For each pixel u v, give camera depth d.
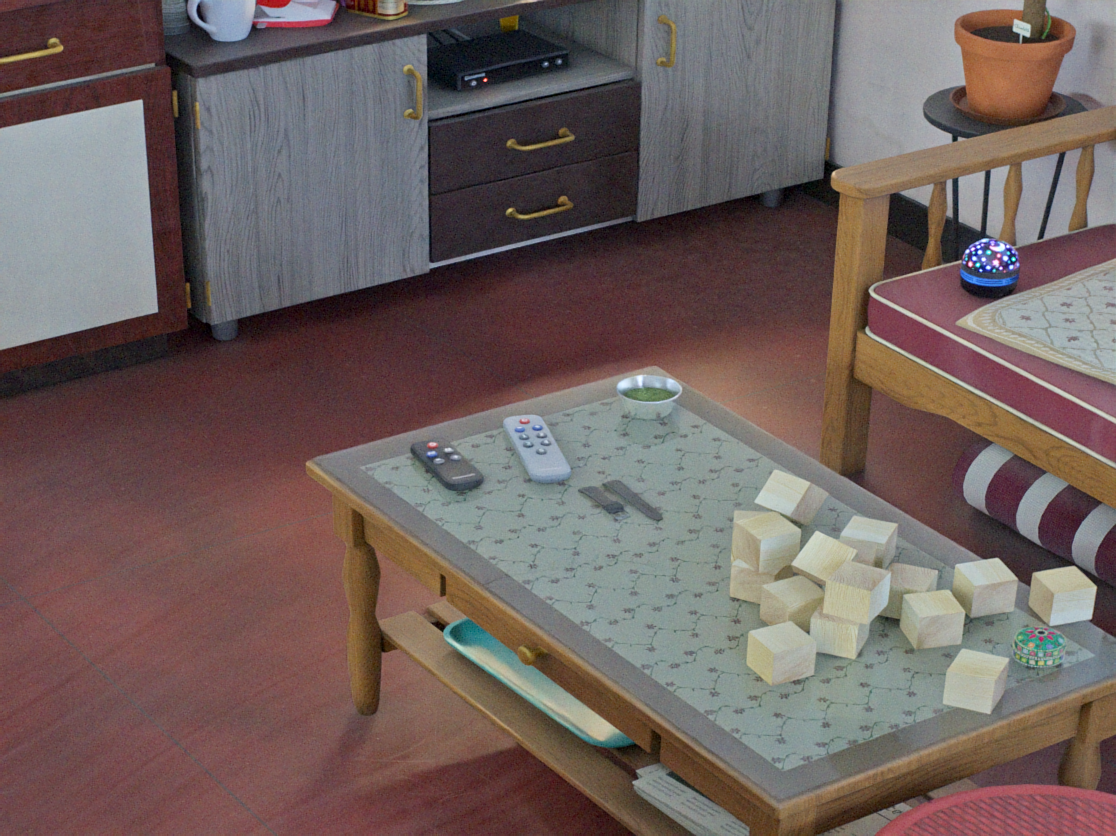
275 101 4.309
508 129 4.590
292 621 3.782
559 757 3.266
